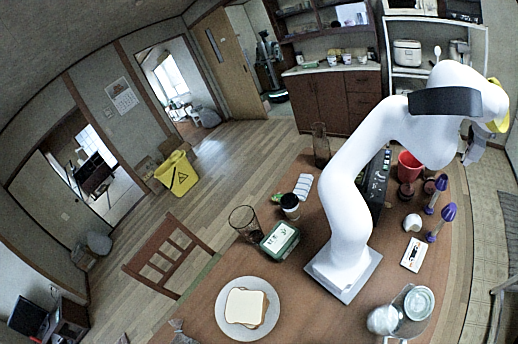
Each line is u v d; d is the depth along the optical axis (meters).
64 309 0.839
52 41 0.661
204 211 1.887
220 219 1.719
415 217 0.392
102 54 1.648
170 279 1.347
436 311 0.200
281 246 0.510
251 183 1.953
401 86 1.236
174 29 2.330
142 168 2.280
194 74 3.353
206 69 3.026
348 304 0.350
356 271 0.342
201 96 3.773
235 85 2.879
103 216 2.802
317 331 0.327
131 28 1.721
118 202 2.955
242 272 0.546
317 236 0.548
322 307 0.374
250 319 0.377
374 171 0.480
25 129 1.026
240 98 3.041
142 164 2.305
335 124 1.825
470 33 0.445
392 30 1.035
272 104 3.512
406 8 0.629
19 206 1.013
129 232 2.090
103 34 1.326
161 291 0.716
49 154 3.061
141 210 2.391
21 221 0.935
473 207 0.673
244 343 0.357
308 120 2.031
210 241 1.552
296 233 0.525
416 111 0.180
